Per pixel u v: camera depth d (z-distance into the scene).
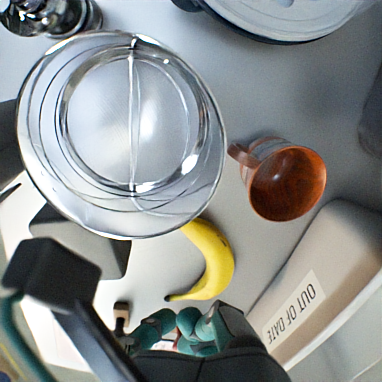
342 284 0.223
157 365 0.069
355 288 0.202
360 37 0.205
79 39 0.089
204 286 0.331
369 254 0.200
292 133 0.258
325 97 0.239
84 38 0.089
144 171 0.215
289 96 0.238
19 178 0.263
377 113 0.218
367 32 0.201
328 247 0.267
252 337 0.085
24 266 0.052
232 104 0.240
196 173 0.164
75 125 0.184
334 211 0.281
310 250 0.302
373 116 0.224
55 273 0.055
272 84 0.231
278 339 0.296
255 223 0.316
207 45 0.211
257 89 0.234
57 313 0.059
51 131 0.153
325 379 0.363
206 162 0.150
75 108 0.177
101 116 0.206
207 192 0.129
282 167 0.264
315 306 0.252
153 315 0.173
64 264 0.059
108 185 0.196
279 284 0.350
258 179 0.269
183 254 0.334
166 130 0.220
